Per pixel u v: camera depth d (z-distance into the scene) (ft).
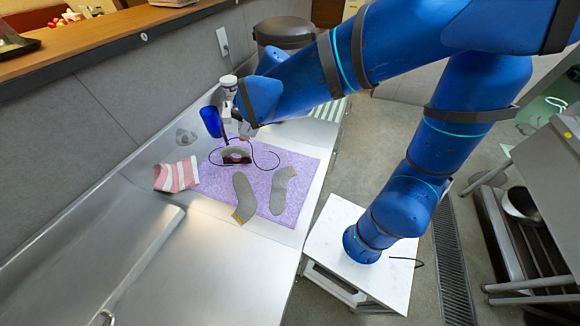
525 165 3.513
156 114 2.380
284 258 1.766
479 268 3.980
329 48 0.862
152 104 2.296
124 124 2.059
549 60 5.586
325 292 3.734
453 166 1.194
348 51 0.825
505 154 6.088
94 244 1.706
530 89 6.234
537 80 6.008
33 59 1.393
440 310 3.535
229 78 3.050
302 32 2.967
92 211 1.922
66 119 1.612
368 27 0.758
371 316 3.488
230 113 1.839
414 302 3.617
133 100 2.080
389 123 7.152
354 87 0.948
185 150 2.687
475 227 4.550
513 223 4.030
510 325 3.380
